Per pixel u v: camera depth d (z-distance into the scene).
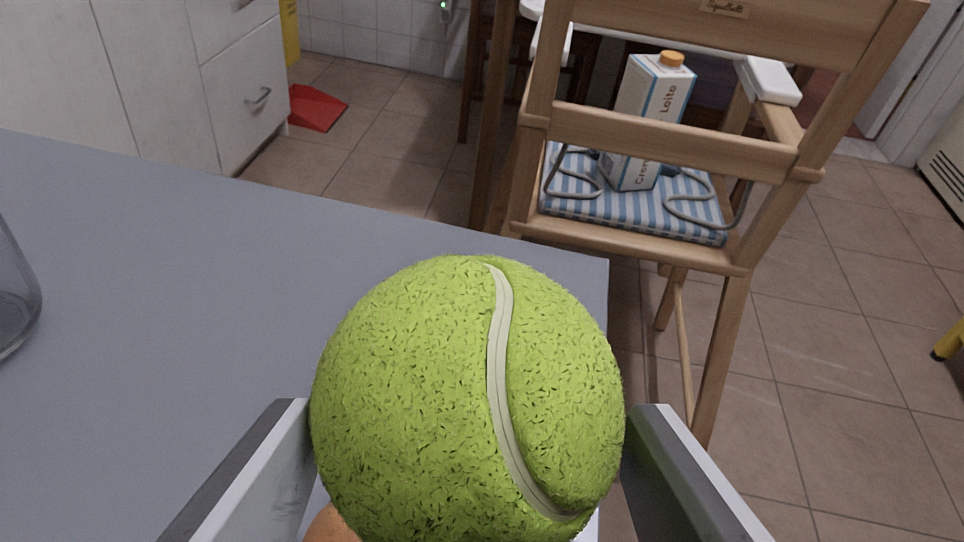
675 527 0.091
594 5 0.587
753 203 2.024
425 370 0.095
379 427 0.095
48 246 0.406
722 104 1.481
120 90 1.135
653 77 0.745
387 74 2.441
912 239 1.981
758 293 1.650
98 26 1.050
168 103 1.287
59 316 0.361
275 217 0.462
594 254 1.688
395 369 0.096
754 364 1.434
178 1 1.250
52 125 0.994
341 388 0.101
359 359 0.101
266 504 0.095
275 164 1.827
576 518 0.108
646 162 0.842
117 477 0.291
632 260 1.689
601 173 0.903
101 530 0.271
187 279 0.399
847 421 1.335
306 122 2.004
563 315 0.107
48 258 0.397
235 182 0.490
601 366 0.107
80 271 0.392
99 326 0.359
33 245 0.405
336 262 0.431
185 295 0.388
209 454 0.306
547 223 0.821
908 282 1.784
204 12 1.348
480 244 0.469
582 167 0.909
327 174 1.822
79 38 1.013
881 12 0.549
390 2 2.322
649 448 0.106
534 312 0.103
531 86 0.662
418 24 2.361
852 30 0.563
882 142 2.487
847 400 1.384
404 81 2.411
